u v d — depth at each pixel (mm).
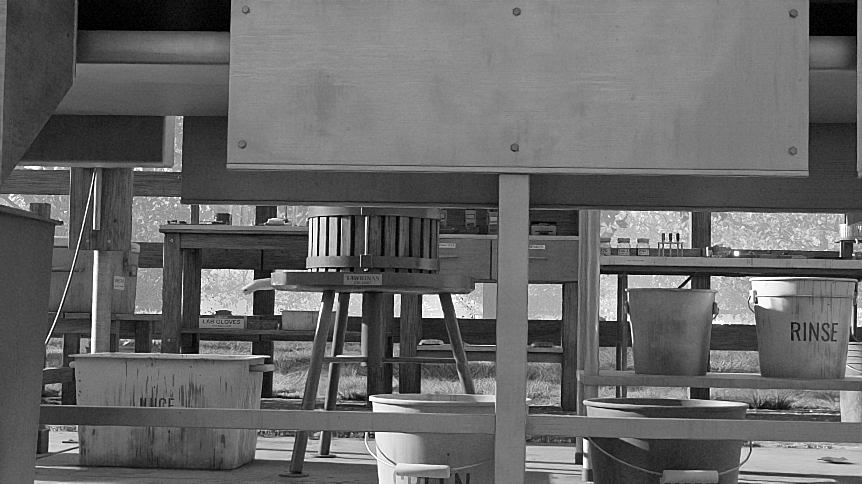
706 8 1918
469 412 2541
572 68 1923
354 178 2512
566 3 1929
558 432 2170
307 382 3972
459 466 2542
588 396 3924
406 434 2563
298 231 7218
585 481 3910
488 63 1930
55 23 1879
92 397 4062
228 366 4041
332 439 5173
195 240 7283
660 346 4087
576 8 1928
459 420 2180
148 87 2194
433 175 2505
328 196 2513
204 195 2525
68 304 5674
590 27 1925
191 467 4048
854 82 2036
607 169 1909
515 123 1924
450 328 4186
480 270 7259
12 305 1768
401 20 1939
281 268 7959
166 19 2203
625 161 1913
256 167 1935
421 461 2551
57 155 2548
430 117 1930
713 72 1913
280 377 9265
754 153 1904
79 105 2392
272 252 7966
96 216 4838
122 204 4872
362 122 1935
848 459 4749
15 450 1807
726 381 3903
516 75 1927
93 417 2210
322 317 4015
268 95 1944
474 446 2546
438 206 2497
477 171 1918
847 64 1943
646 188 2484
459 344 4183
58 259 5680
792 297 4040
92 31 2002
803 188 2469
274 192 2519
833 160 2469
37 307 1860
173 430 4050
